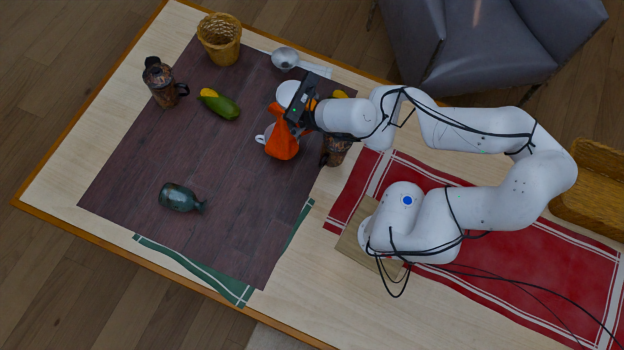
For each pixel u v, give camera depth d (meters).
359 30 2.445
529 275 1.226
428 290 1.192
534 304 1.197
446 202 0.851
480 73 1.867
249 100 1.369
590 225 1.253
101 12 2.372
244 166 1.287
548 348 1.157
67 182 1.235
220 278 1.166
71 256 1.890
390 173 1.312
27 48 2.257
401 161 1.329
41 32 2.299
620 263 1.257
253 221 1.227
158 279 1.879
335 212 1.255
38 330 1.774
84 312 1.811
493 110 0.780
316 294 1.168
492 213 0.775
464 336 1.154
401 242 0.870
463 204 0.825
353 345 1.127
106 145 1.284
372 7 2.277
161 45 1.425
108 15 2.367
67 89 2.186
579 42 1.764
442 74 1.834
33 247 1.893
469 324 1.166
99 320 1.803
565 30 1.768
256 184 1.268
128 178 1.249
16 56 2.235
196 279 1.161
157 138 1.301
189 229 1.207
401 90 0.898
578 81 2.418
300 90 0.967
